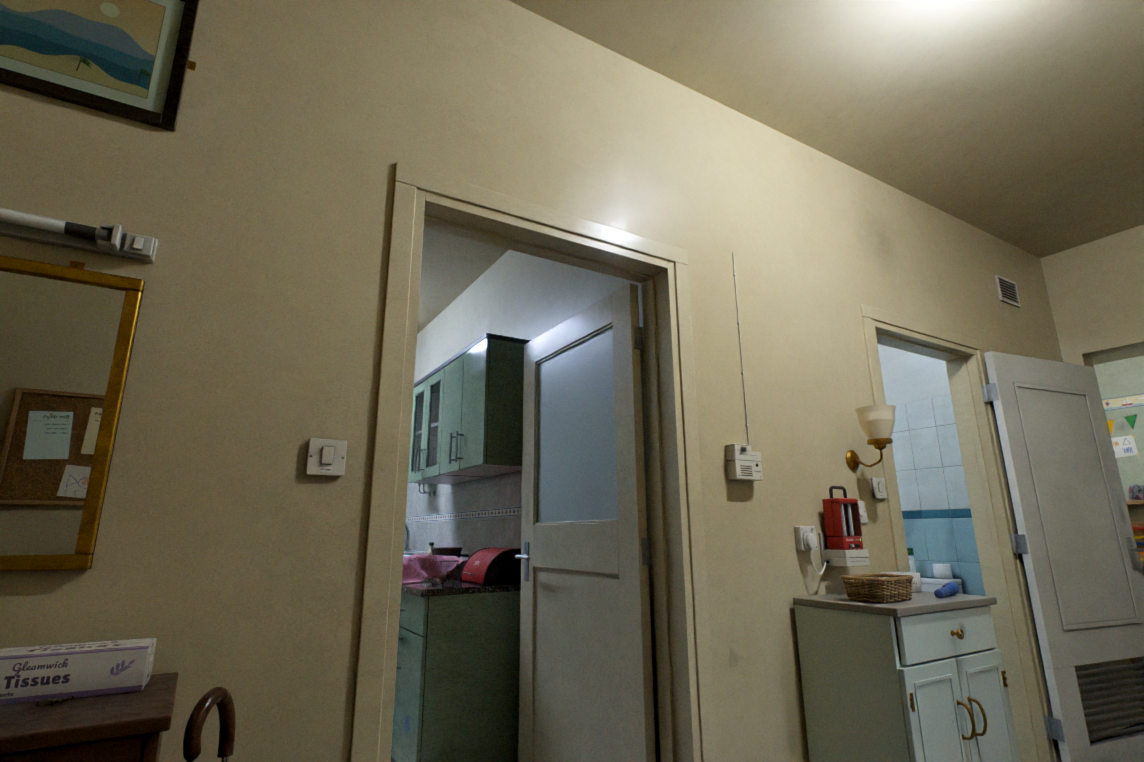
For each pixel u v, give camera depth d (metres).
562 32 2.151
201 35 1.492
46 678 0.981
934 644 1.851
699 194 2.344
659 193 2.227
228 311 1.385
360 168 1.633
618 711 2.028
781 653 2.033
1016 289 3.673
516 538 3.224
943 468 4.367
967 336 3.205
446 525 4.171
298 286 1.478
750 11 2.098
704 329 2.190
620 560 2.104
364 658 1.359
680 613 1.880
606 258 2.077
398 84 1.753
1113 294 3.654
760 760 1.887
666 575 1.952
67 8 1.345
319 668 1.320
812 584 2.185
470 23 1.942
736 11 2.098
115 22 1.389
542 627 2.531
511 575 2.937
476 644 2.751
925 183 3.141
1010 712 1.981
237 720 1.224
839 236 2.797
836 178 2.898
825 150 2.865
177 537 1.240
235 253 1.420
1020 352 3.531
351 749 1.307
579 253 2.039
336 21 1.694
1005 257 3.724
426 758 2.536
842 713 1.891
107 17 1.383
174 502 1.251
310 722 1.289
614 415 2.279
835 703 1.915
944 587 2.079
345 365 1.495
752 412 2.224
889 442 2.339
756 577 2.051
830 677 1.941
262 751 1.234
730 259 2.353
